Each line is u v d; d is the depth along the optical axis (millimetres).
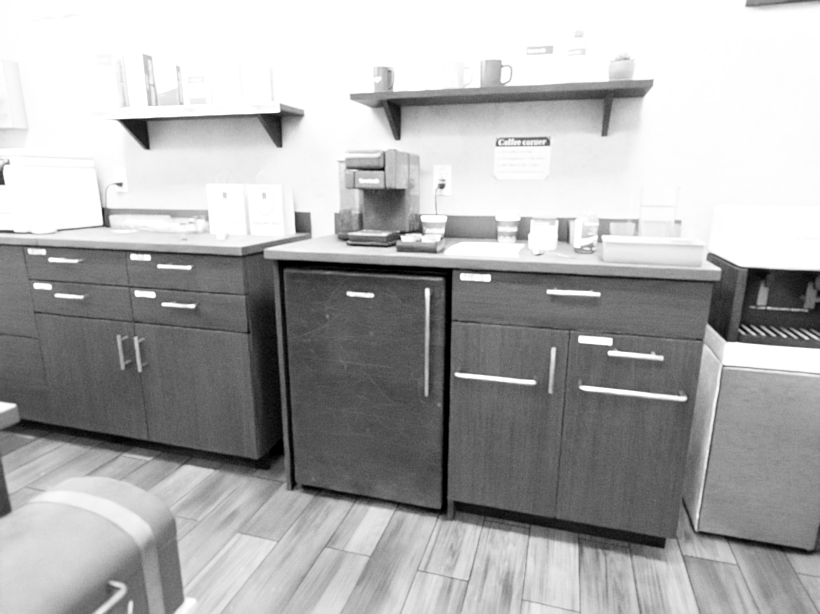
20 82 2467
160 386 1997
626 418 1473
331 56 2020
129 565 747
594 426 1505
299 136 2133
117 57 2158
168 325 1934
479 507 1763
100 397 2102
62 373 2133
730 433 1553
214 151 2260
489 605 1393
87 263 1962
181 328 1904
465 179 1981
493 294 1502
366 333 1658
